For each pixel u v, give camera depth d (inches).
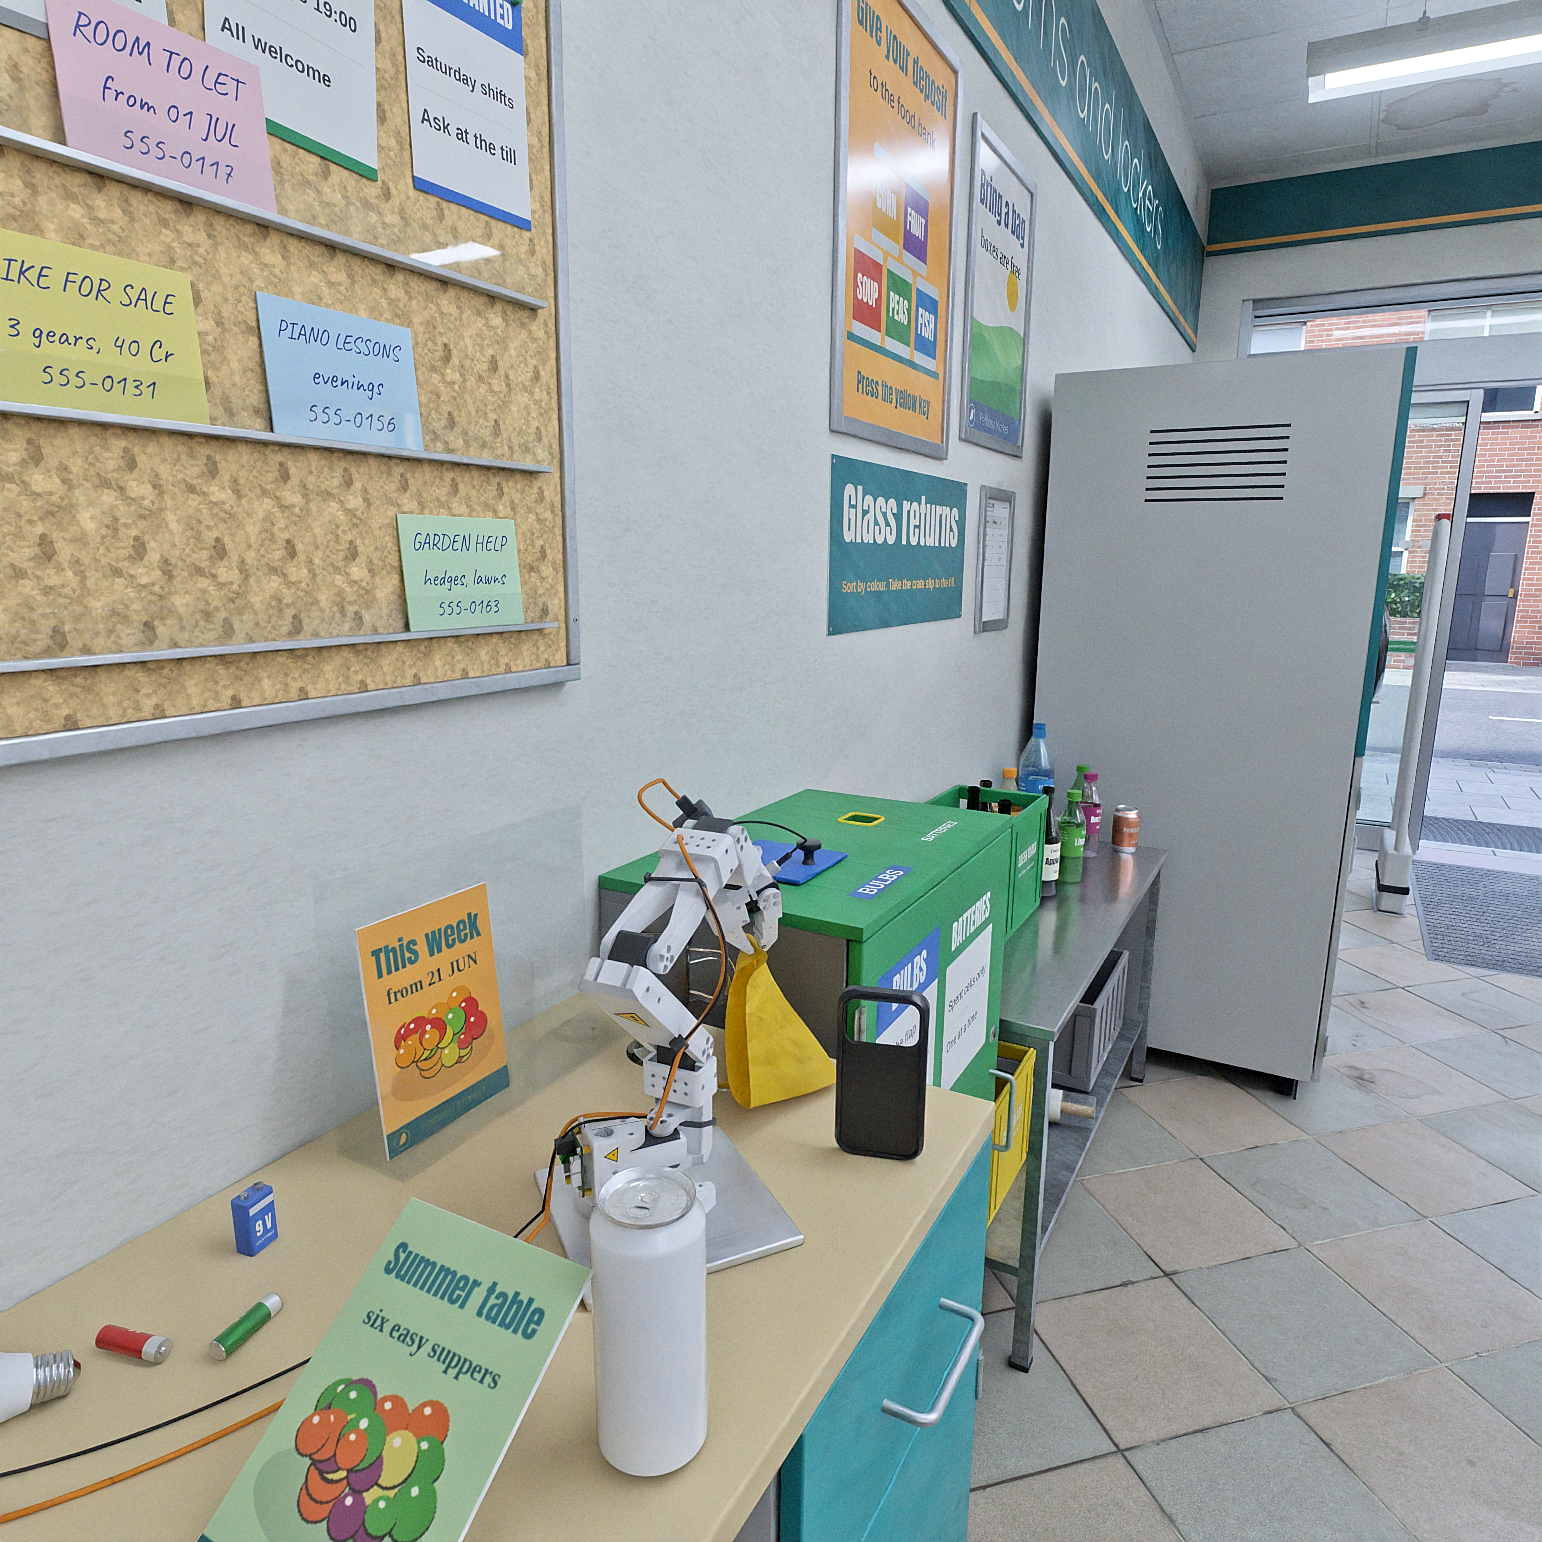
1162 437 98.83
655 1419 22.01
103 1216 29.64
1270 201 183.70
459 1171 33.89
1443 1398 67.11
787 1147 35.47
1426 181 172.04
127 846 29.13
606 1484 22.40
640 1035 30.77
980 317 86.90
